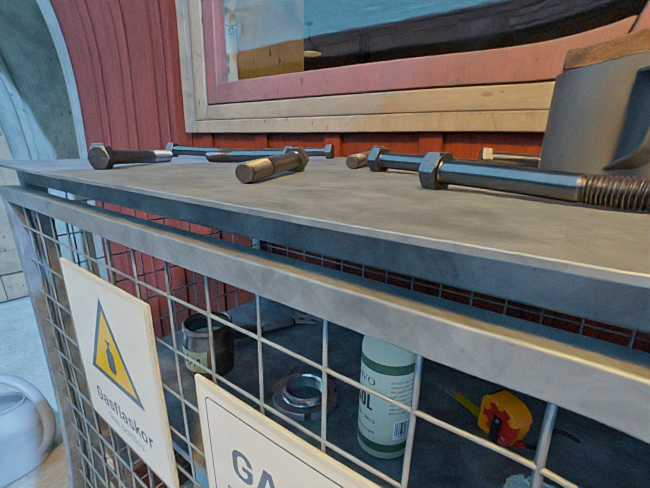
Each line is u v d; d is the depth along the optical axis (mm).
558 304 131
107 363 399
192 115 965
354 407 531
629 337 507
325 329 188
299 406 514
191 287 1202
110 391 418
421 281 674
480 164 219
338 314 167
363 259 179
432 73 585
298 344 692
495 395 473
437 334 139
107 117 1284
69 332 579
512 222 147
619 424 109
